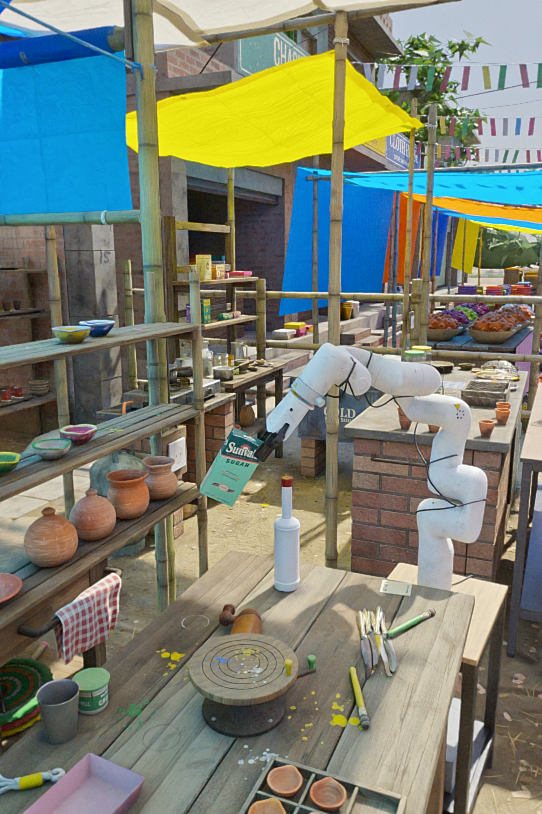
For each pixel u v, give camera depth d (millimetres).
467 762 1690
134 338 1422
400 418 2879
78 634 1731
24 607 1180
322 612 1558
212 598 1623
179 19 2564
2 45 1851
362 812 990
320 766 1087
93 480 3535
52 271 3341
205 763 1095
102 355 5684
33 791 1038
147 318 1724
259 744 1137
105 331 1427
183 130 3271
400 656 1386
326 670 1339
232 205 5102
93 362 5694
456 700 2051
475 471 1738
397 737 1153
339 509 4277
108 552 1400
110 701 1248
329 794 1014
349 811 974
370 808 997
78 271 5557
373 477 2953
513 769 2107
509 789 2030
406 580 2025
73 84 1850
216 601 1609
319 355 1490
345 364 1490
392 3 2473
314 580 1712
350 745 1134
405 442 2843
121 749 1126
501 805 1970
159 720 1196
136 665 1357
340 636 1459
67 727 1134
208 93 2912
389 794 1000
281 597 1627
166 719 1199
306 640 1444
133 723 1189
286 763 1063
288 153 4016
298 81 2926
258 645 1261
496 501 2762
